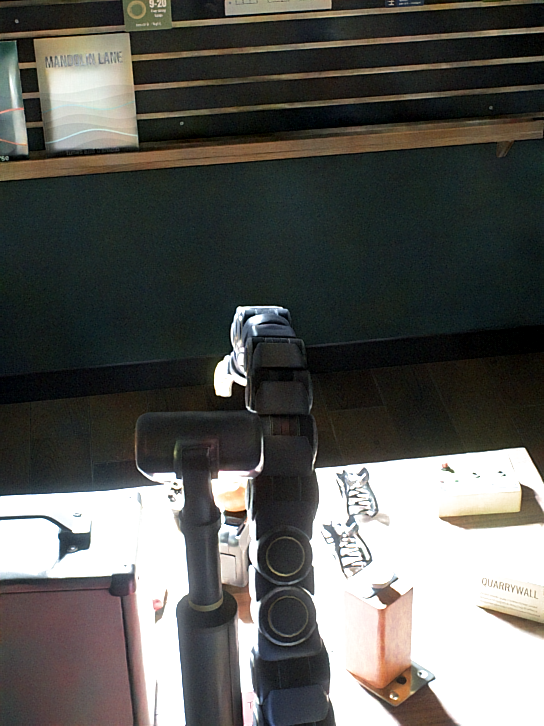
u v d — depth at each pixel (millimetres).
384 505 2143
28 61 3353
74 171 3408
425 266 3827
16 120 3376
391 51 3476
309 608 1304
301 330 3873
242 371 1722
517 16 3478
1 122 3372
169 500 2059
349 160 3631
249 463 1088
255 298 3799
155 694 1804
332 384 3890
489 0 3383
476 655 1853
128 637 1608
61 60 3348
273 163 3604
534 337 3983
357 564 2010
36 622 1594
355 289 3831
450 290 3878
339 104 3528
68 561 1587
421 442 3632
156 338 3817
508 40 3507
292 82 3479
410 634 1804
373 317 3886
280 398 1357
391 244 3776
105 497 1691
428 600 1951
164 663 1854
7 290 3677
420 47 3482
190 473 1061
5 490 3491
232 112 3496
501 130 3521
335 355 3915
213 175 3596
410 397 3822
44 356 3794
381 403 3799
